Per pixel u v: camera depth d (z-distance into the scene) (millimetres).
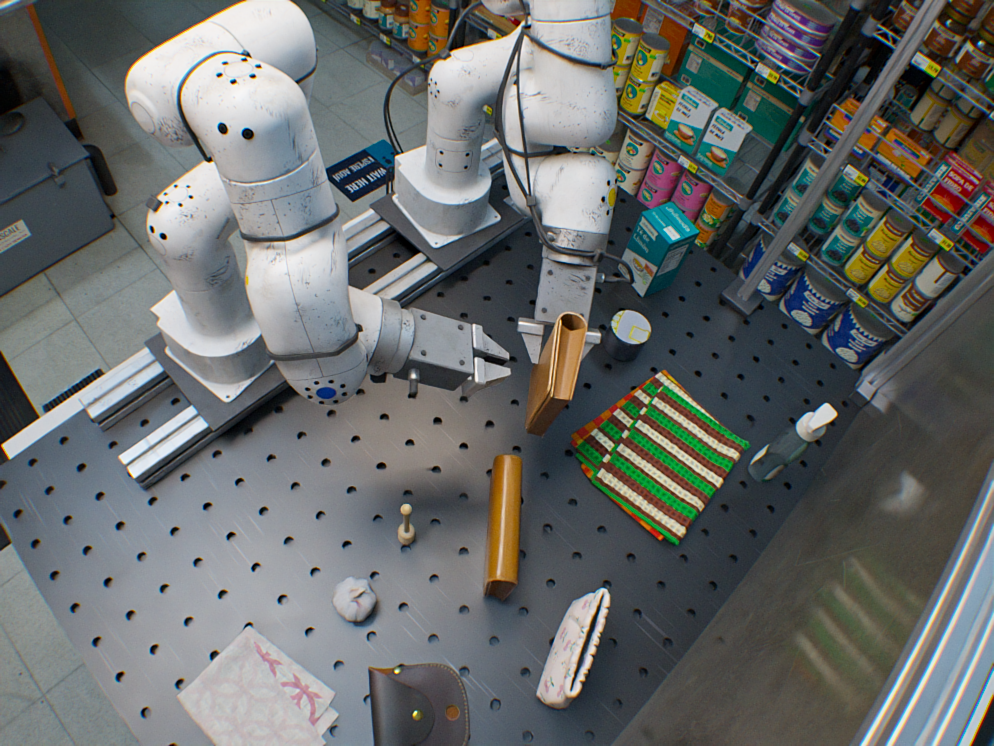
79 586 721
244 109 416
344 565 781
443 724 695
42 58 1949
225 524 787
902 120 2607
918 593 367
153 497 793
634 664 759
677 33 1961
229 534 788
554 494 863
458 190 955
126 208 2121
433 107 845
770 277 1915
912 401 734
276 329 510
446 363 655
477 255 1059
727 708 501
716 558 842
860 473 712
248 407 827
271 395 878
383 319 618
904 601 376
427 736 684
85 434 821
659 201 2093
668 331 1029
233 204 482
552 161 712
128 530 765
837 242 1677
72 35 2622
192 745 651
